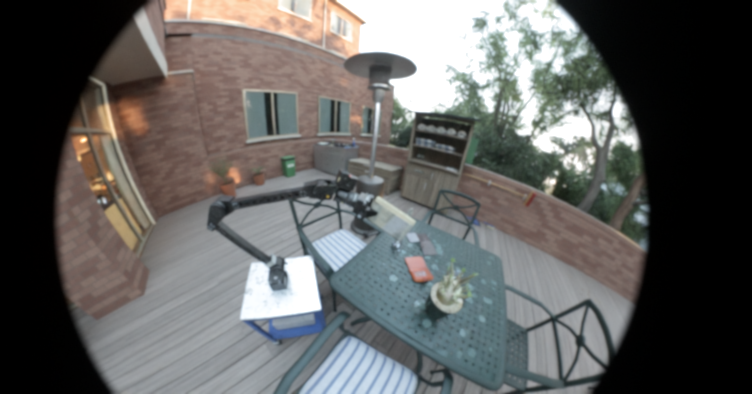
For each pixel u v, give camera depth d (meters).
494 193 2.224
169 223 1.963
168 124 1.656
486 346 0.366
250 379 0.613
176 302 0.898
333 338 0.969
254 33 2.078
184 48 1.247
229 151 3.010
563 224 1.361
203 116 2.403
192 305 0.938
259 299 0.649
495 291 0.576
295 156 4.513
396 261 0.793
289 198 0.494
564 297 0.904
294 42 2.896
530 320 0.851
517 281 1.301
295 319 0.817
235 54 2.129
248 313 0.573
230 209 0.445
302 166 4.881
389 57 0.950
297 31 4.354
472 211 2.664
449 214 2.843
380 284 0.667
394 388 0.426
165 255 1.332
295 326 0.840
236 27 1.706
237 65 2.329
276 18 3.401
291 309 0.633
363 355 0.562
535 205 1.703
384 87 1.208
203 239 1.743
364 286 0.655
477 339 0.400
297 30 4.321
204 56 1.669
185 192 2.465
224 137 3.047
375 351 0.587
